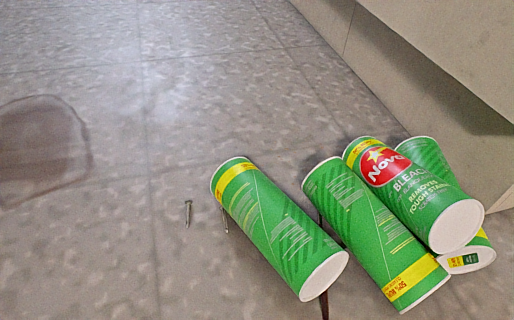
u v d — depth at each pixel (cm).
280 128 55.4
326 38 79.4
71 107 56.1
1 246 37.6
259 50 74.5
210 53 72.2
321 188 38.2
